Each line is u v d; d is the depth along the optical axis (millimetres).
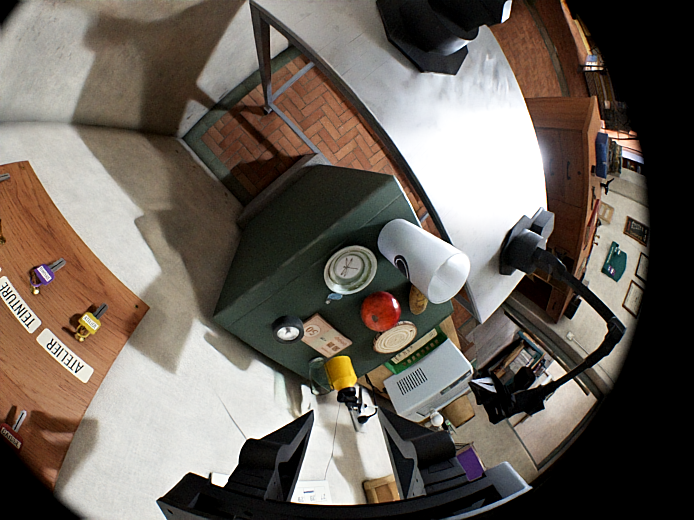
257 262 437
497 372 2535
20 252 124
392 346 448
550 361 1831
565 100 474
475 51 243
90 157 350
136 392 183
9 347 65
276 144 1134
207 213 751
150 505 69
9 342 68
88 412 111
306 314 387
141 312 261
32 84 142
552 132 549
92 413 115
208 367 317
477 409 1175
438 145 315
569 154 495
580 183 486
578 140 391
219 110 1032
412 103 286
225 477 161
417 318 434
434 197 350
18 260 118
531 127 305
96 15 153
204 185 909
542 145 672
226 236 764
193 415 222
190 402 236
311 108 1077
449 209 363
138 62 363
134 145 563
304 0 212
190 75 606
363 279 353
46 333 116
